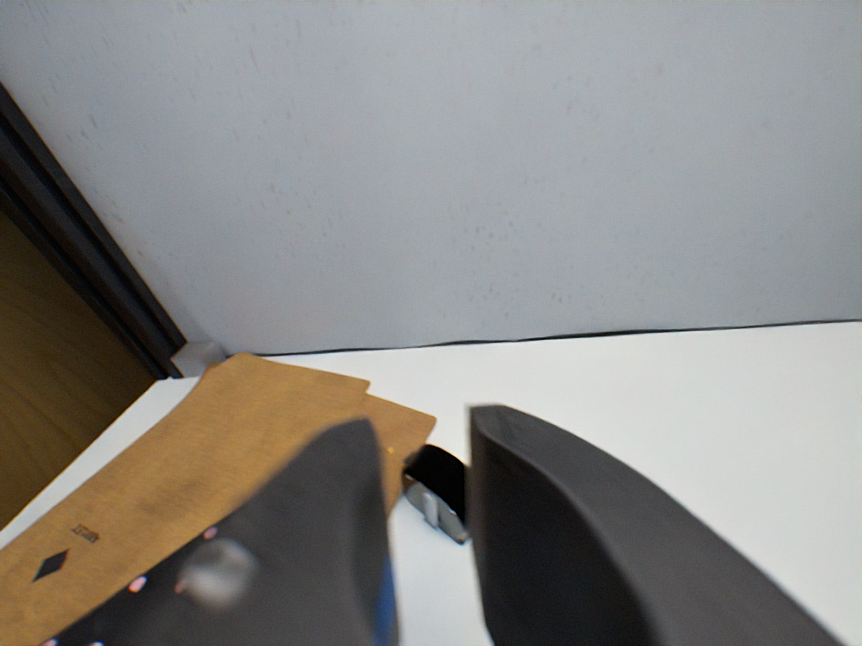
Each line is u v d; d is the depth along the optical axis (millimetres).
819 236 328
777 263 346
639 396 315
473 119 260
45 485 708
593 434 281
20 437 670
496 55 234
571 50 231
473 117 260
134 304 326
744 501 226
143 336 340
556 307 381
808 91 252
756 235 327
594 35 227
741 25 229
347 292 362
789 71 244
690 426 282
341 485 53
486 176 287
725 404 300
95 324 833
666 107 258
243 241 319
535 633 63
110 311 323
